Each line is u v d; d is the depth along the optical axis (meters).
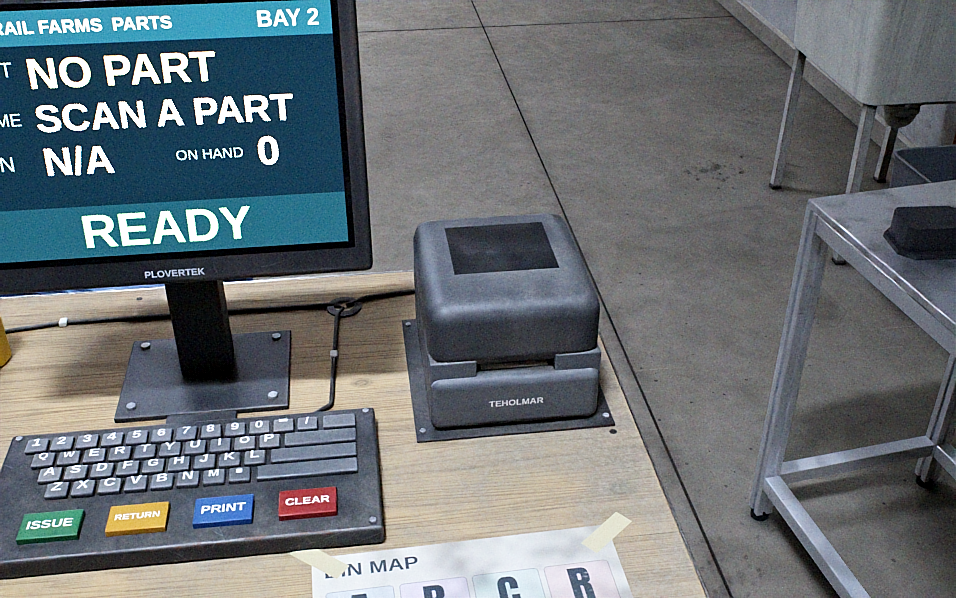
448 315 1.101
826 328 3.050
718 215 3.653
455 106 4.513
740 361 2.911
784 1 4.996
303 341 1.333
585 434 1.176
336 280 1.461
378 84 4.738
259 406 1.207
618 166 3.995
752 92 4.651
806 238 1.997
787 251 3.437
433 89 4.685
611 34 5.340
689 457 2.568
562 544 1.031
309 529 1.017
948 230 1.756
